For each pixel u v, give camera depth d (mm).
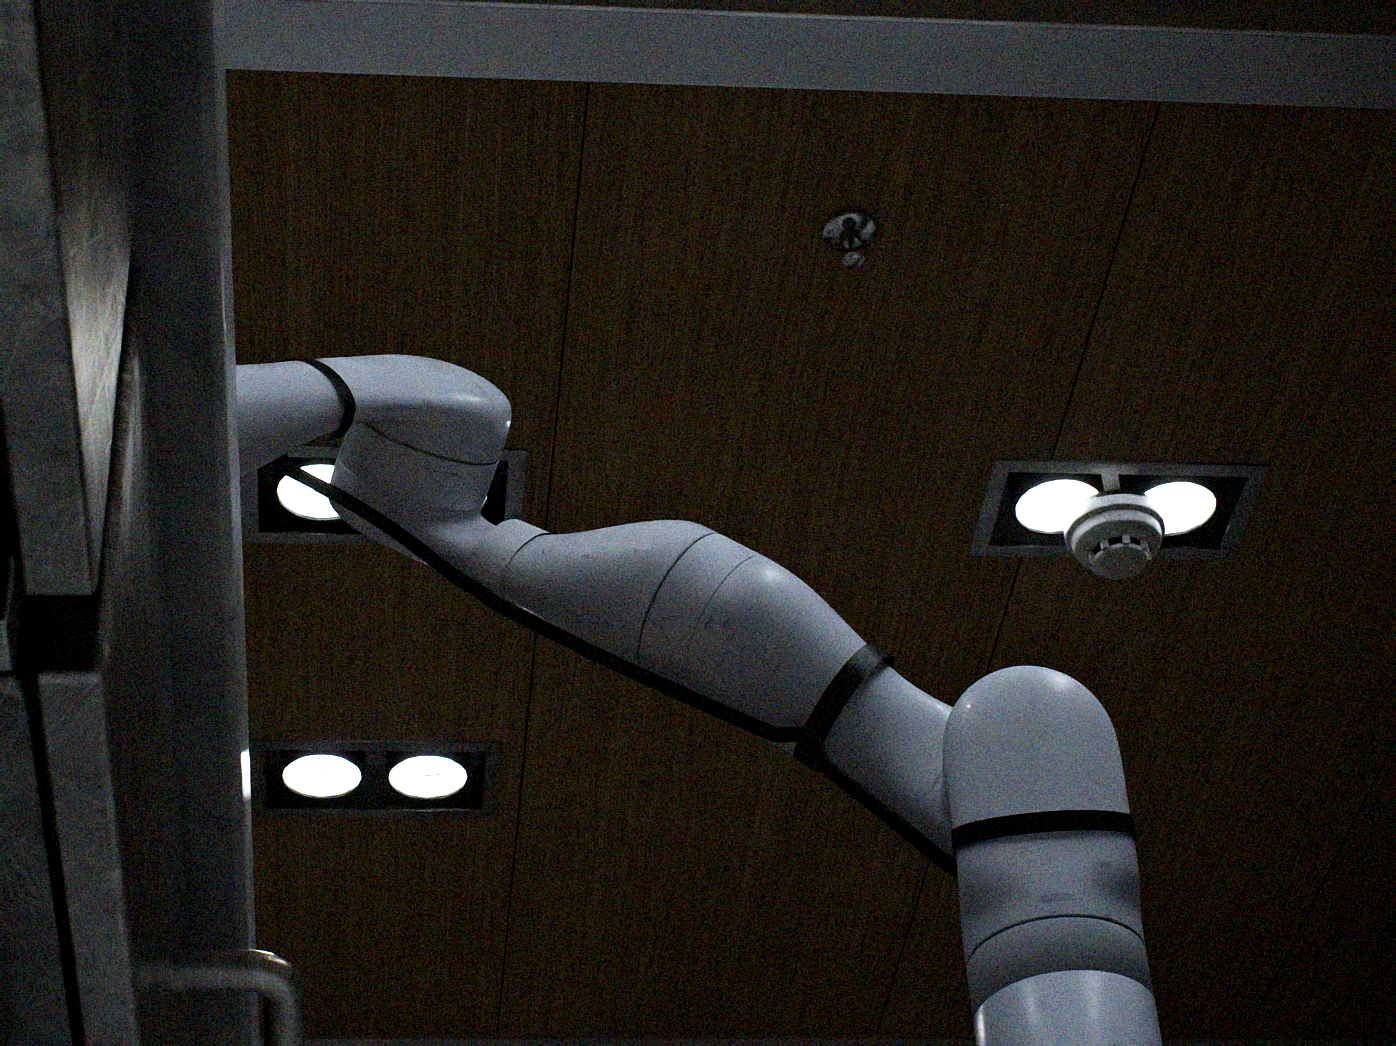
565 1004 4431
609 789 3973
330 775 3958
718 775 3959
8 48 523
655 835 4070
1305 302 3267
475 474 1695
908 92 2985
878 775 1583
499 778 3933
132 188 719
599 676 3764
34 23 519
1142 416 3408
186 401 810
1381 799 4090
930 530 3558
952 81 2878
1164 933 4353
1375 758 4007
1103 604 3695
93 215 623
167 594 878
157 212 751
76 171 587
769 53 2837
